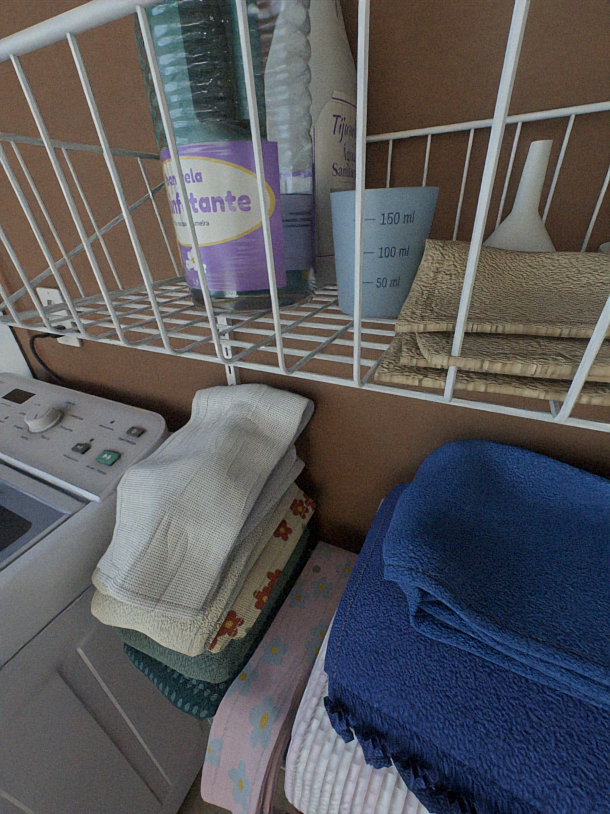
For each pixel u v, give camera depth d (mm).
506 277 197
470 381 132
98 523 498
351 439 533
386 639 278
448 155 325
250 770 353
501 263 206
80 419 653
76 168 532
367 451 530
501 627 242
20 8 453
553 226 315
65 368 826
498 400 407
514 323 138
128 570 365
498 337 141
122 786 659
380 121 336
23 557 439
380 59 316
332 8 259
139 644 453
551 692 234
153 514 389
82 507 508
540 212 314
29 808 494
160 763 754
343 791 257
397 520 312
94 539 497
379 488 554
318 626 452
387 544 285
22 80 137
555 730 222
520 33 75
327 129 277
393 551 274
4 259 730
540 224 259
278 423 484
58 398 717
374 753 238
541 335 134
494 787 217
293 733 294
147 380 701
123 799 669
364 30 86
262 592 441
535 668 235
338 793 260
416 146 333
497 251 212
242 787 353
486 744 223
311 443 576
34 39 125
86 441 604
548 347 127
